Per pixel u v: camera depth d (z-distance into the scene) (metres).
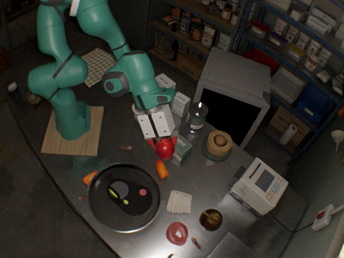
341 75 1.588
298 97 1.952
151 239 0.818
